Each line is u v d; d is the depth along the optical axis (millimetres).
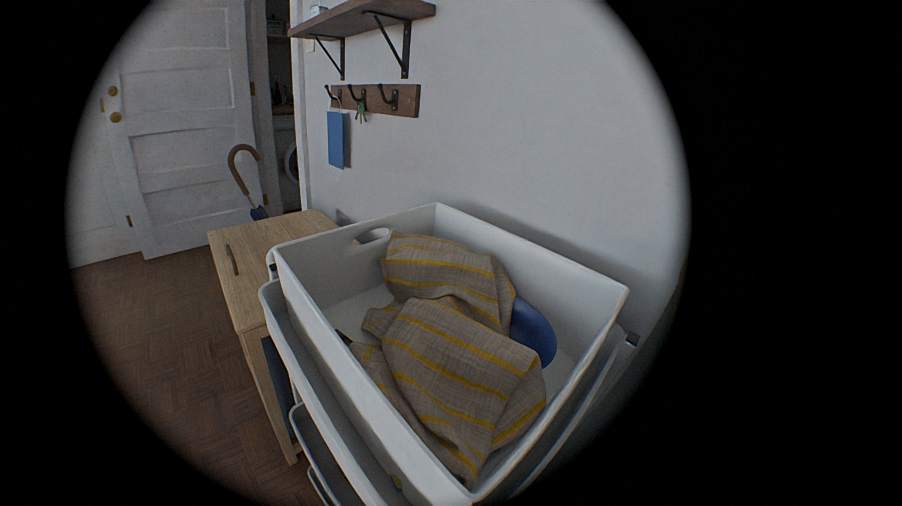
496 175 472
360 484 184
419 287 382
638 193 306
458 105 502
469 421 235
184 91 1480
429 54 527
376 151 744
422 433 213
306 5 885
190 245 1806
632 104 288
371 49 665
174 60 1378
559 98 360
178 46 1369
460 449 187
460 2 442
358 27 617
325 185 1067
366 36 668
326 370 286
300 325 332
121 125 1331
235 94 1647
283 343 282
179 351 1080
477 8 420
